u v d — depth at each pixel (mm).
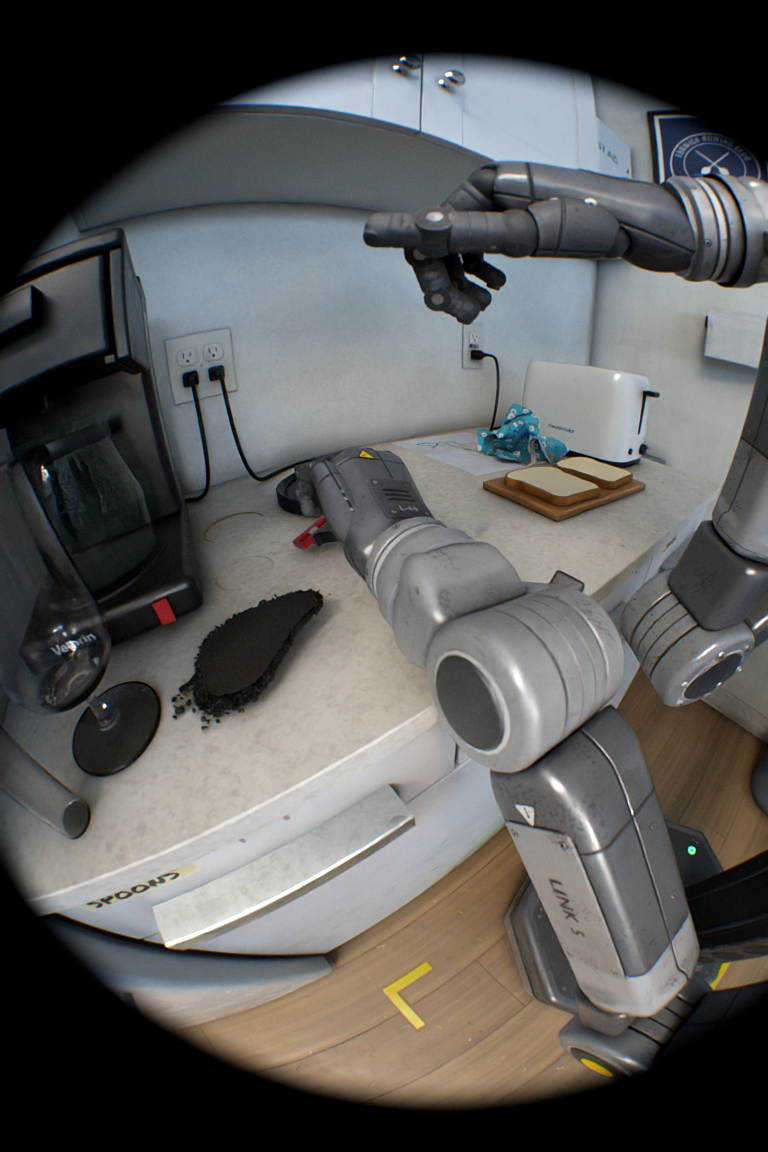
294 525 409
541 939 458
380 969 535
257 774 161
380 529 198
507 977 518
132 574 245
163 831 123
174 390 441
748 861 341
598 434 604
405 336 665
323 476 216
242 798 148
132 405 267
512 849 811
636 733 1099
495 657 114
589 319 988
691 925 102
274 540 378
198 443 515
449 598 152
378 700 208
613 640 136
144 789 139
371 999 465
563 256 110
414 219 96
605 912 95
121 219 215
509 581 173
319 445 674
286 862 189
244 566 333
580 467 535
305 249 446
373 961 551
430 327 688
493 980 513
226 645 224
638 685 1279
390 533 186
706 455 911
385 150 258
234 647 222
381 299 588
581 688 120
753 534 167
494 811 582
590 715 133
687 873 515
